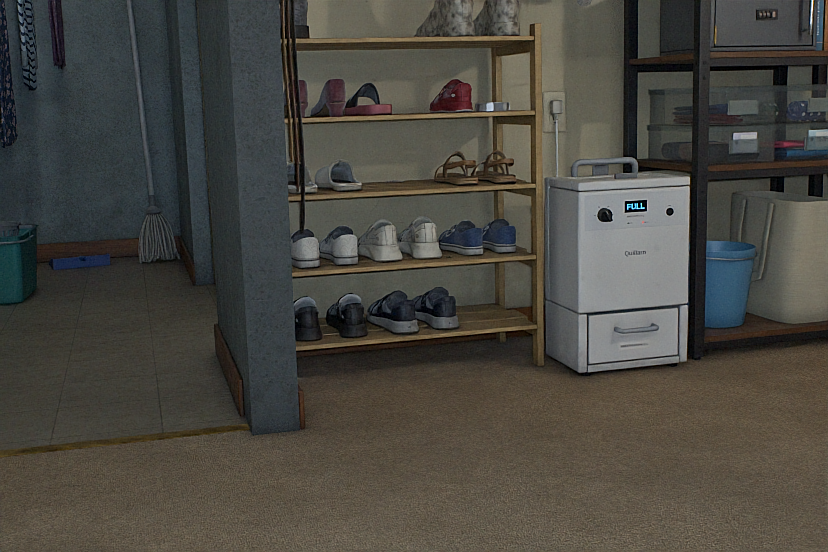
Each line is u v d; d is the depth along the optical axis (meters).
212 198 2.698
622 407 2.239
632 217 2.451
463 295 2.885
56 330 3.212
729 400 2.265
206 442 2.087
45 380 2.611
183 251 4.494
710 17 2.474
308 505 1.741
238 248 2.121
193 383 2.541
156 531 1.651
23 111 4.592
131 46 4.673
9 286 3.673
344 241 2.462
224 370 2.580
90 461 1.993
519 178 2.875
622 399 2.298
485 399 2.331
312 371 2.623
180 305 3.564
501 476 1.849
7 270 3.659
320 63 2.675
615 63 2.899
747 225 2.866
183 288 3.903
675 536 1.574
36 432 2.184
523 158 2.869
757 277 2.809
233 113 2.019
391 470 1.896
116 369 2.702
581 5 2.844
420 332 2.538
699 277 2.579
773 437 2.012
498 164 2.703
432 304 2.578
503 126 2.838
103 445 2.083
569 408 2.244
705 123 2.515
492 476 1.851
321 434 2.117
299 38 2.357
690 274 2.599
